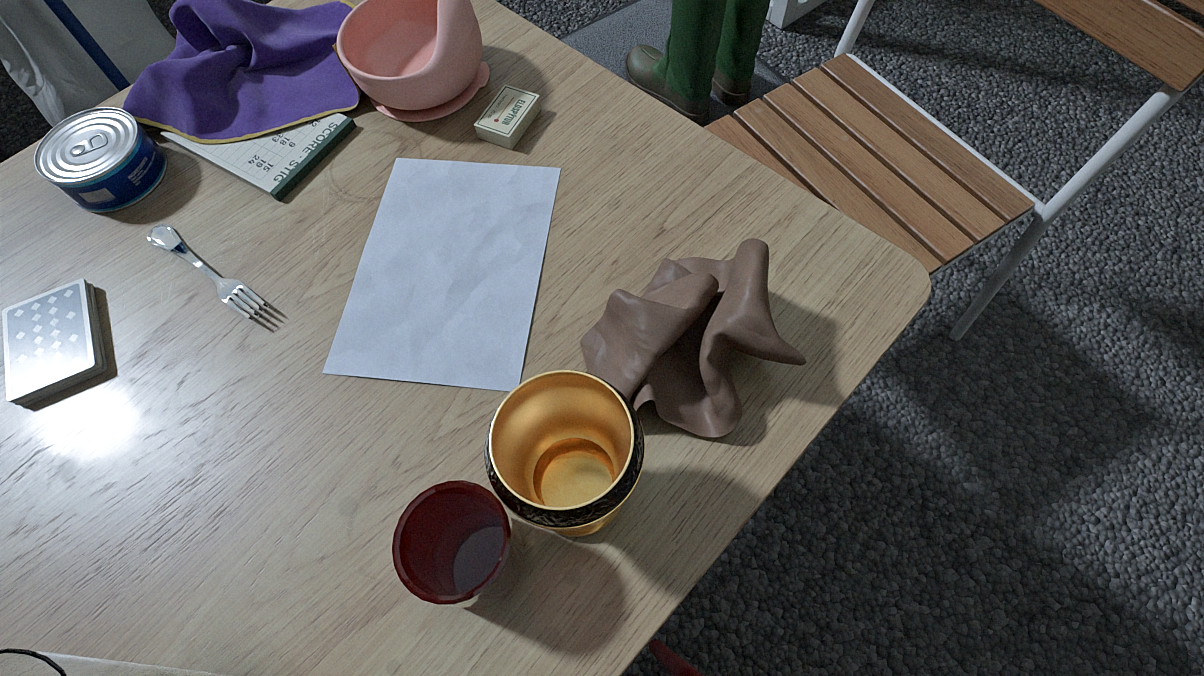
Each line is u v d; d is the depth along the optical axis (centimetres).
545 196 53.4
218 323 49.5
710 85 145.8
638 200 52.7
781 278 48.5
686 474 42.0
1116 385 119.4
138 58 144.8
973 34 164.9
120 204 54.9
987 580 105.3
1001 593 104.3
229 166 56.0
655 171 54.1
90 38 100.1
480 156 56.0
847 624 103.4
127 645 39.0
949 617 103.1
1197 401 117.2
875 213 85.4
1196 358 121.0
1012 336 125.2
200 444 44.9
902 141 90.9
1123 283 129.2
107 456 44.8
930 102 154.9
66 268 52.8
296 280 50.9
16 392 46.3
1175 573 104.2
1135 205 137.8
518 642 37.9
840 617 103.9
